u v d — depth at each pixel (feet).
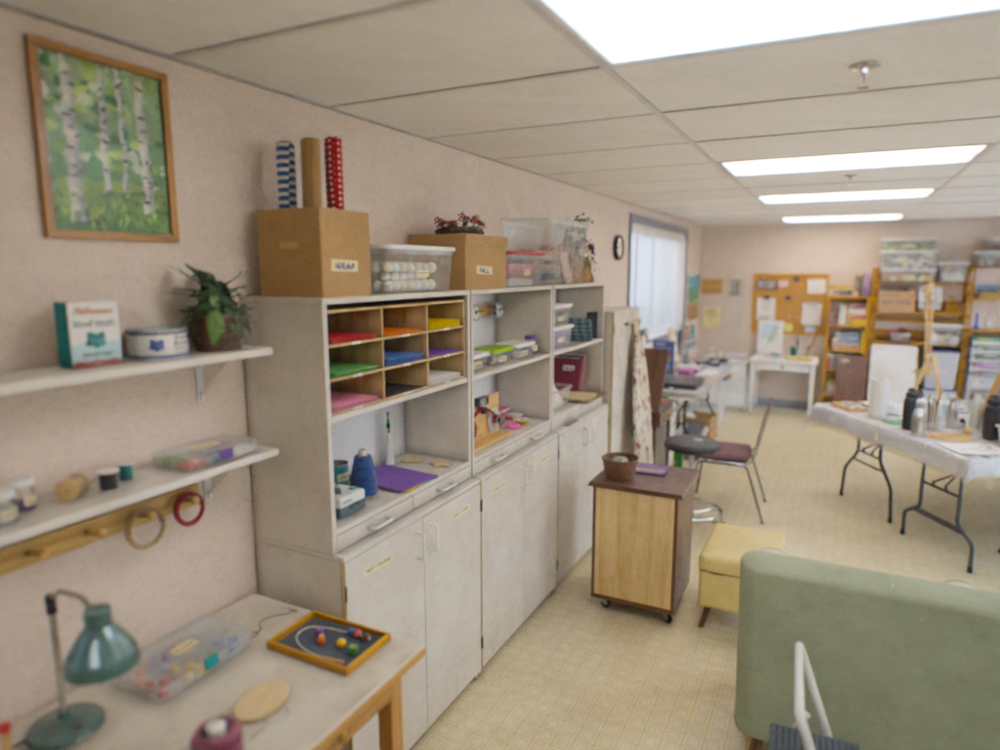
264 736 4.719
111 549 5.558
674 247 24.338
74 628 5.322
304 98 7.063
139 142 5.492
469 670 8.931
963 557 13.184
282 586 6.854
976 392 13.957
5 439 4.777
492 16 4.788
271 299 6.350
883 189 15.038
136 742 4.655
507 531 9.712
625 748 7.935
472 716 8.508
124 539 5.656
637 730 8.246
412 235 8.877
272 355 6.449
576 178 13.267
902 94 6.899
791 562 6.586
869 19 4.834
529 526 10.439
